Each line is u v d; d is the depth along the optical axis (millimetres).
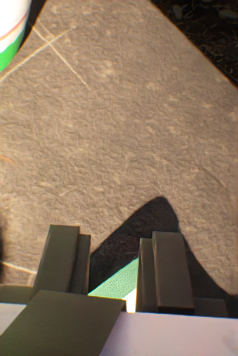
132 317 101
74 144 633
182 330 98
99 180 620
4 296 162
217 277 593
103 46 694
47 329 91
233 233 616
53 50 682
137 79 681
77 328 92
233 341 96
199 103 680
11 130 629
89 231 594
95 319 96
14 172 609
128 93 671
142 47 702
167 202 620
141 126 655
